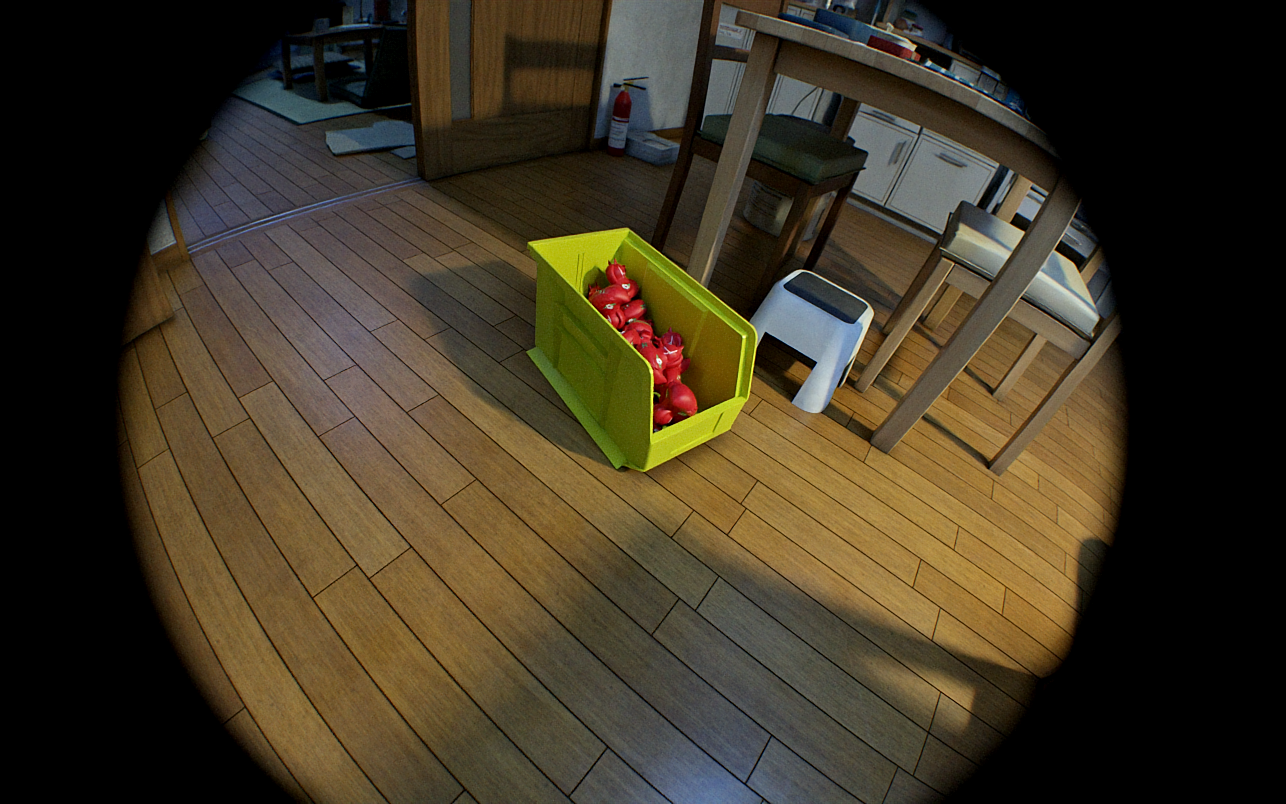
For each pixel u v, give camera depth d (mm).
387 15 2416
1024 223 2077
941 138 1857
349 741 479
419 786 463
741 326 806
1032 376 1400
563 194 1701
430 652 573
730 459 901
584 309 766
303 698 498
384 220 1353
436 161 1576
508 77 1592
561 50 1691
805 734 571
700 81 1069
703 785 514
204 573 568
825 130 1650
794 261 1631
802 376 1139
